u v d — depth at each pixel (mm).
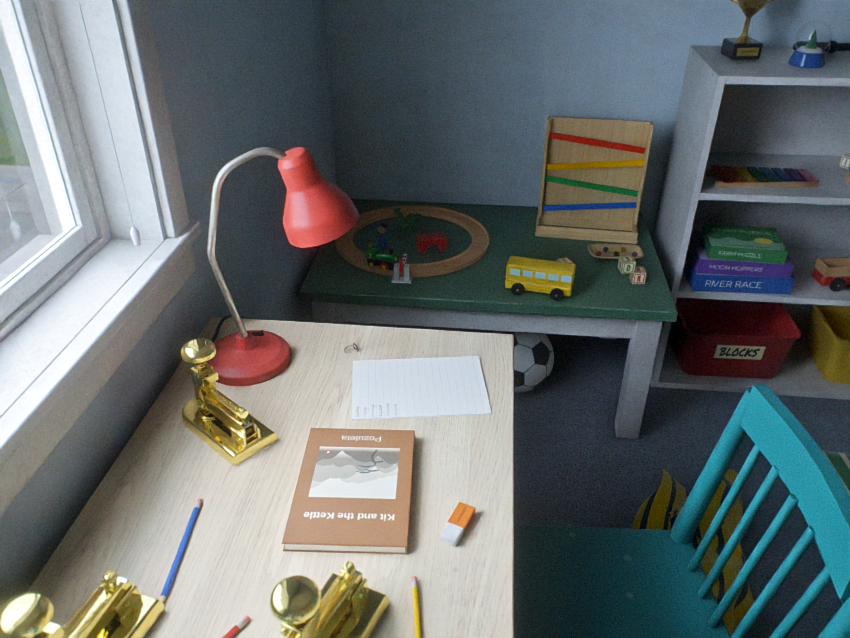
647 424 2123
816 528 870
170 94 1166
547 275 1835
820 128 2136
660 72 2121
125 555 878
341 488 950
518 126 2245
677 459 2000
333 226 1068
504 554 879
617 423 2068
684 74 2117
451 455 1024
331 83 2235
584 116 2209
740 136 2170
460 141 2289
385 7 2103
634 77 2135
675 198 2110
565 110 2205
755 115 2134
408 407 1109
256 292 1648
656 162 2262
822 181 2001
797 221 2291
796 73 1787
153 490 967
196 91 1264
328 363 1209
